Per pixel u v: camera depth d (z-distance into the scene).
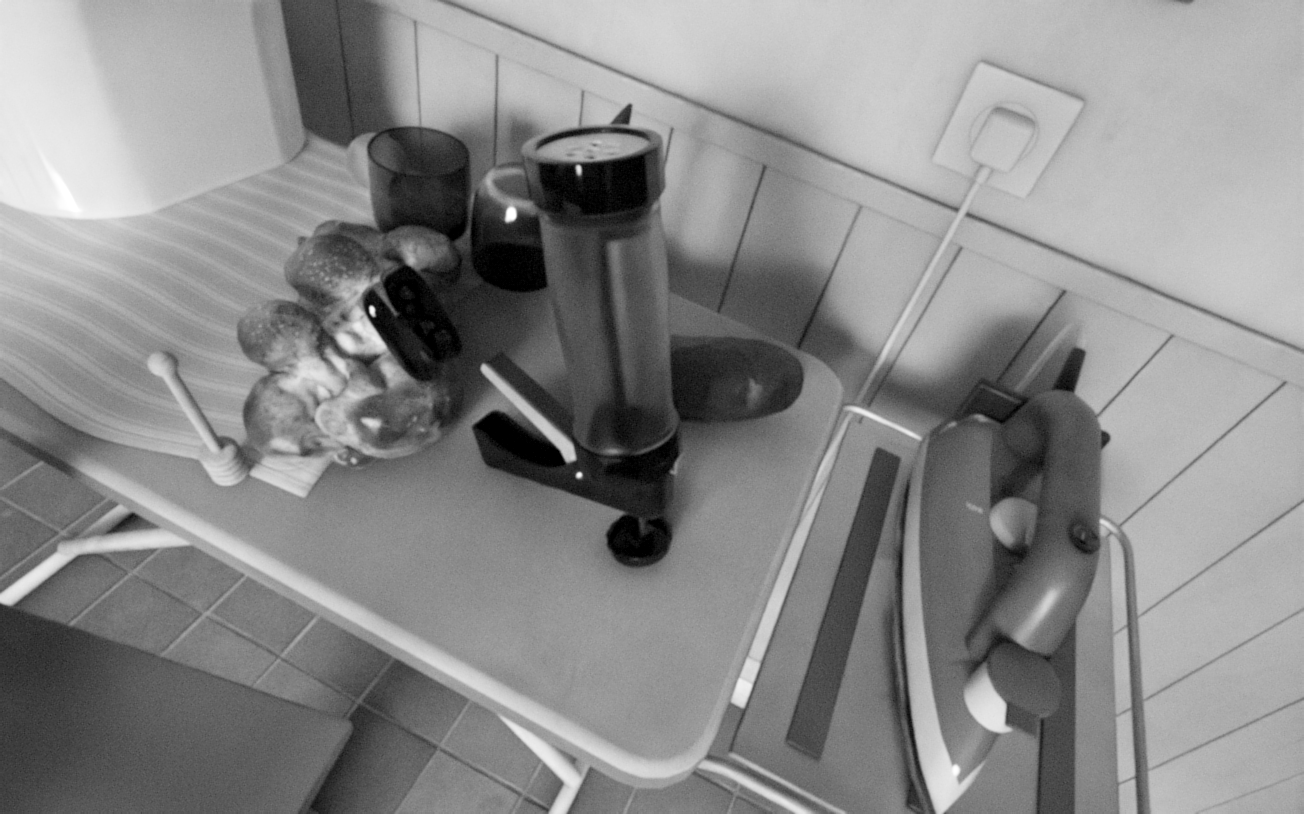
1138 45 0.501
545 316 0.592
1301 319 0.567
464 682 0.386
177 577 1.242
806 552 0.508
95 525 1.243
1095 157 0.554
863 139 0.614
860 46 0.571
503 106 0.728
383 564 0.416
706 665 0.416
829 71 0.591
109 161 0.532
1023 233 0.610
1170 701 0.879
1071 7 0.503
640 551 0.446
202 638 1.184
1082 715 0.467
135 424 0.441
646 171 0.299
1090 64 0.519
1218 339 0.590
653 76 0.653
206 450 0.412
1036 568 0.374
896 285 0.680
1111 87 0.522
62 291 0.500
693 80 0.641
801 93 0.611
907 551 0.499
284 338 0.429
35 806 0.399
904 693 0.439
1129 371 0.642
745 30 0.597
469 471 0.472
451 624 0.400
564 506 0.470
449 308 0.500
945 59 0.553
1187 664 0.831
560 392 0.538
